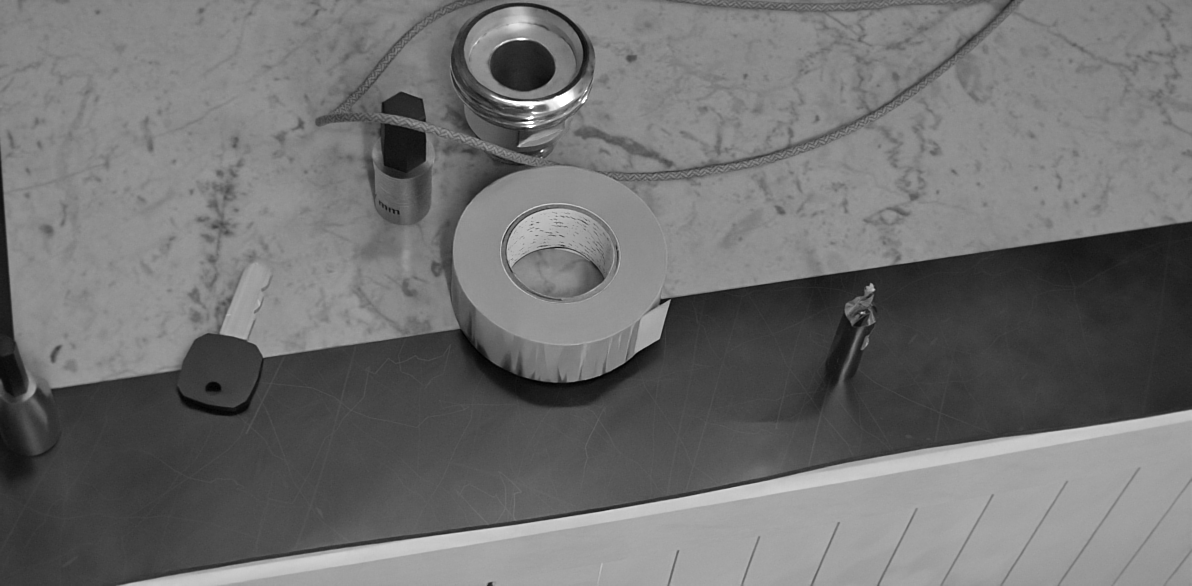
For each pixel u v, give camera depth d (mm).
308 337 586
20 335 578
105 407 569
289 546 550
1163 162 647
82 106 624
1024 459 598
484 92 585
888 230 623
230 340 580
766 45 659
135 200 606
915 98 652
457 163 623
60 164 611
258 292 590
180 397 572
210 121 625
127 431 565
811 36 663
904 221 625
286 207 609
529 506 563
